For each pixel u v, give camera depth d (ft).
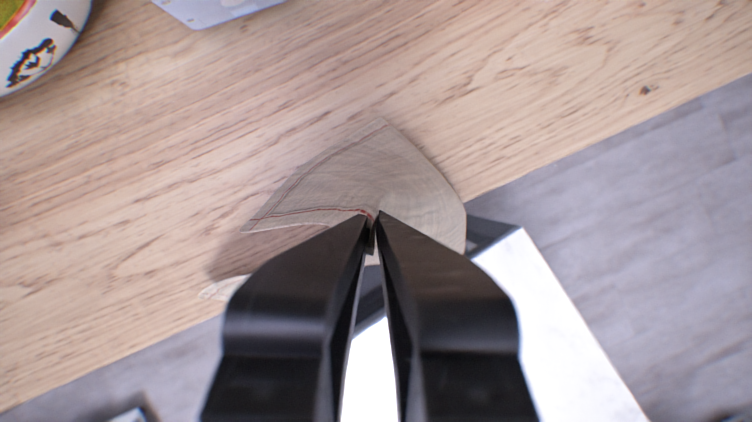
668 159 3.930
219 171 0.974
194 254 0.987
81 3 0.772
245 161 0.973
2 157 0.968
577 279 4.001
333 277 0.274
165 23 0.950
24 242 0.982
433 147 0.975
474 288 0.256
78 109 0.962
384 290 0.412
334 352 0.345
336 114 0.968
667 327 4.041
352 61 0.960
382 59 0.960
